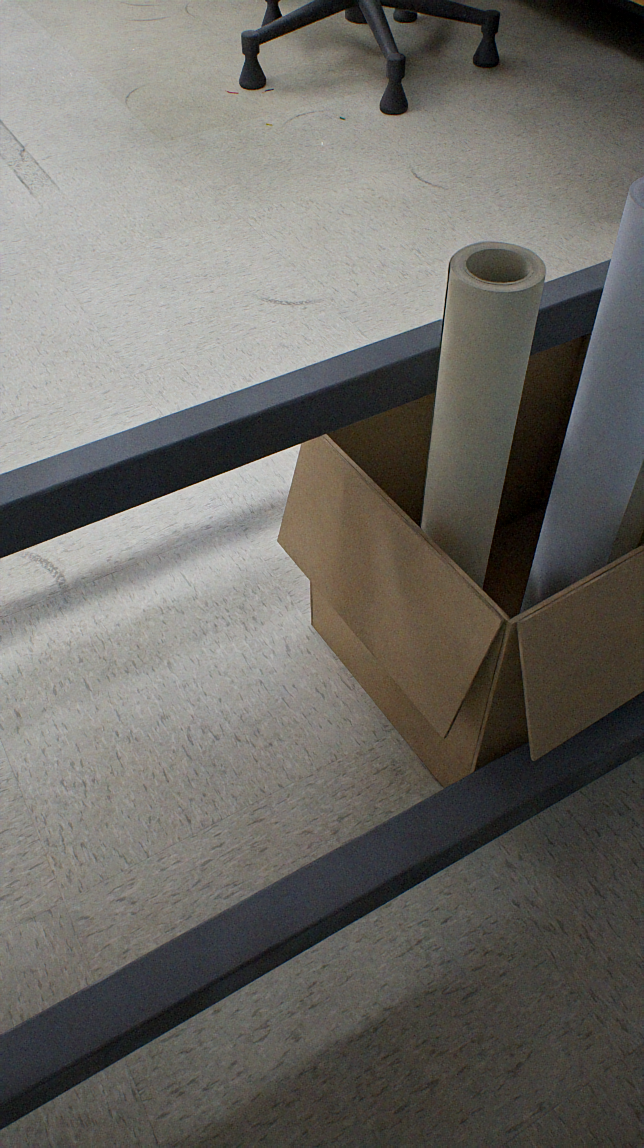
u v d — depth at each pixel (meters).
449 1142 0.606
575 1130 0.609
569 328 0.679
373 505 0.647
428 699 0.645
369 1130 0.611
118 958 0.686
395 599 0.650
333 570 0.707
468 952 0.687
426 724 0.748
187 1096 0.625
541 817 0.758
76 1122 0.616
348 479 0.664
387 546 0.644
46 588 0.927
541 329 0.663
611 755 0.682
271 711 0.828
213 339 1.210
